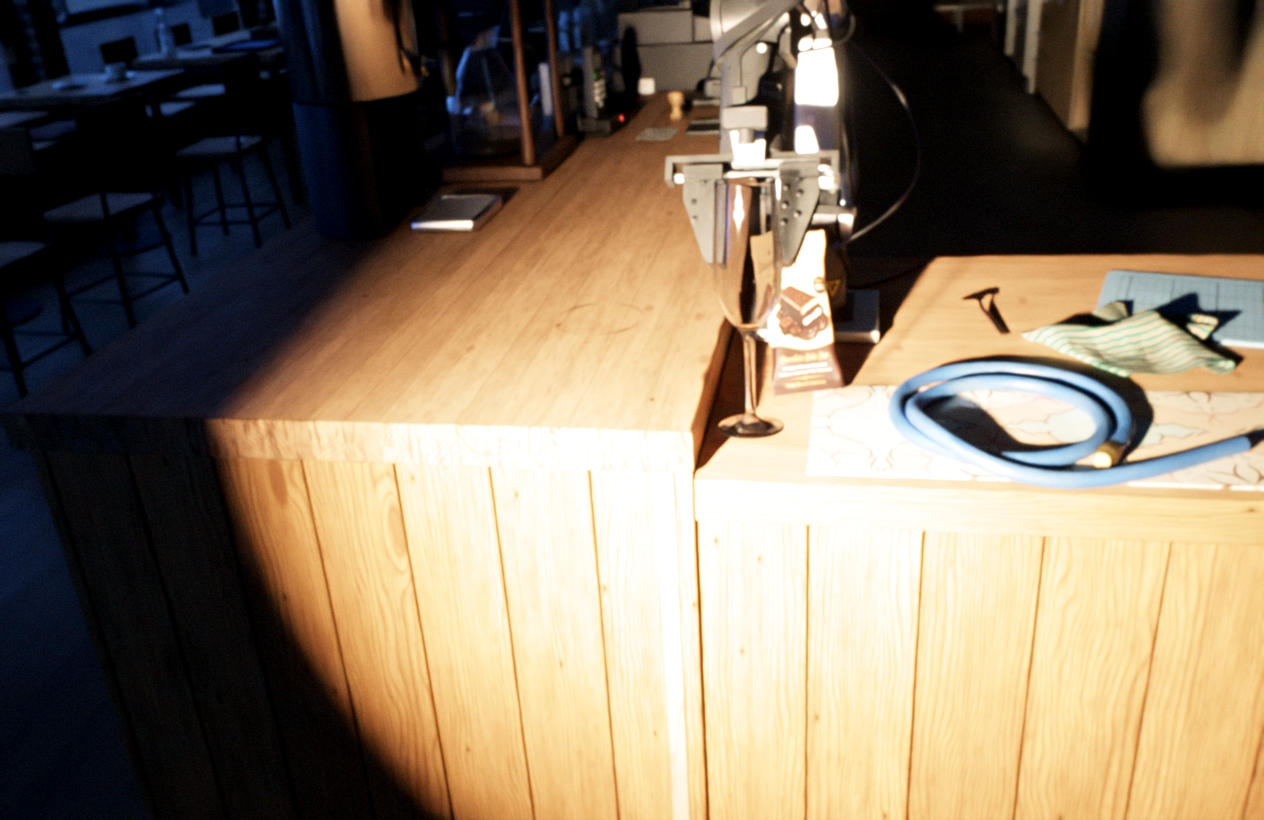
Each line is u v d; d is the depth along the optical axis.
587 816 1.282
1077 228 4.525
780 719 1.166
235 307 1.466
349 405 1.152
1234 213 4.553
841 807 1.199
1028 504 1.001
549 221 1.732
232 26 7.130
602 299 1.389
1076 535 1.004
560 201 1.837
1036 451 1.058
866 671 1.118
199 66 5.678
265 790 1.376
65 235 5.624
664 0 2.993
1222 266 1.479
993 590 1.049
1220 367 1.197
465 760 1.284
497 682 1.224
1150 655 1.044
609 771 1.246
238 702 1.321
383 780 1.326
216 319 1.428
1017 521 1.010
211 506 1.203
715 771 1.214
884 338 1.341
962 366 1.215
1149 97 4.605
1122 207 4.740
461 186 1.982
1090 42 5.447
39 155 5.308
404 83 1.660
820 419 1.153
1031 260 1.556
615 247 1.583
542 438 1.077
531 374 1.191
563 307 1.373
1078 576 1.025
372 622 1.225
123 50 6.064
